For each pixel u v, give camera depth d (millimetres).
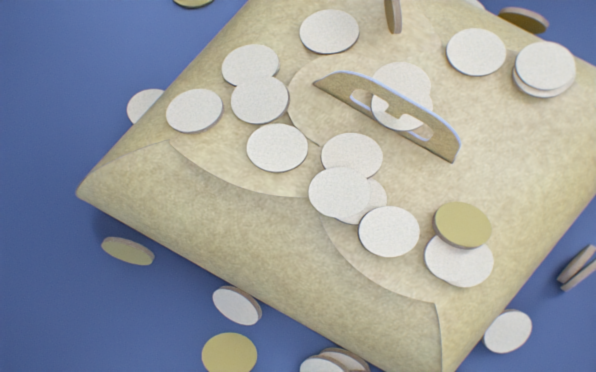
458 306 801
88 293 911
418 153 809
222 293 886
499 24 874
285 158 799
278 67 823
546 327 905
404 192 803
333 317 827
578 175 833
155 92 949
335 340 854
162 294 911
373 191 796
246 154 806
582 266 918
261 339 902
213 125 815
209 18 971
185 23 970
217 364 892
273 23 845
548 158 822
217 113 814
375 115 794
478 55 821
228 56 835
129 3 974
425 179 805
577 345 902
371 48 826
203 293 911
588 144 833
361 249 796
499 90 823
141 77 958
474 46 822
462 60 819
